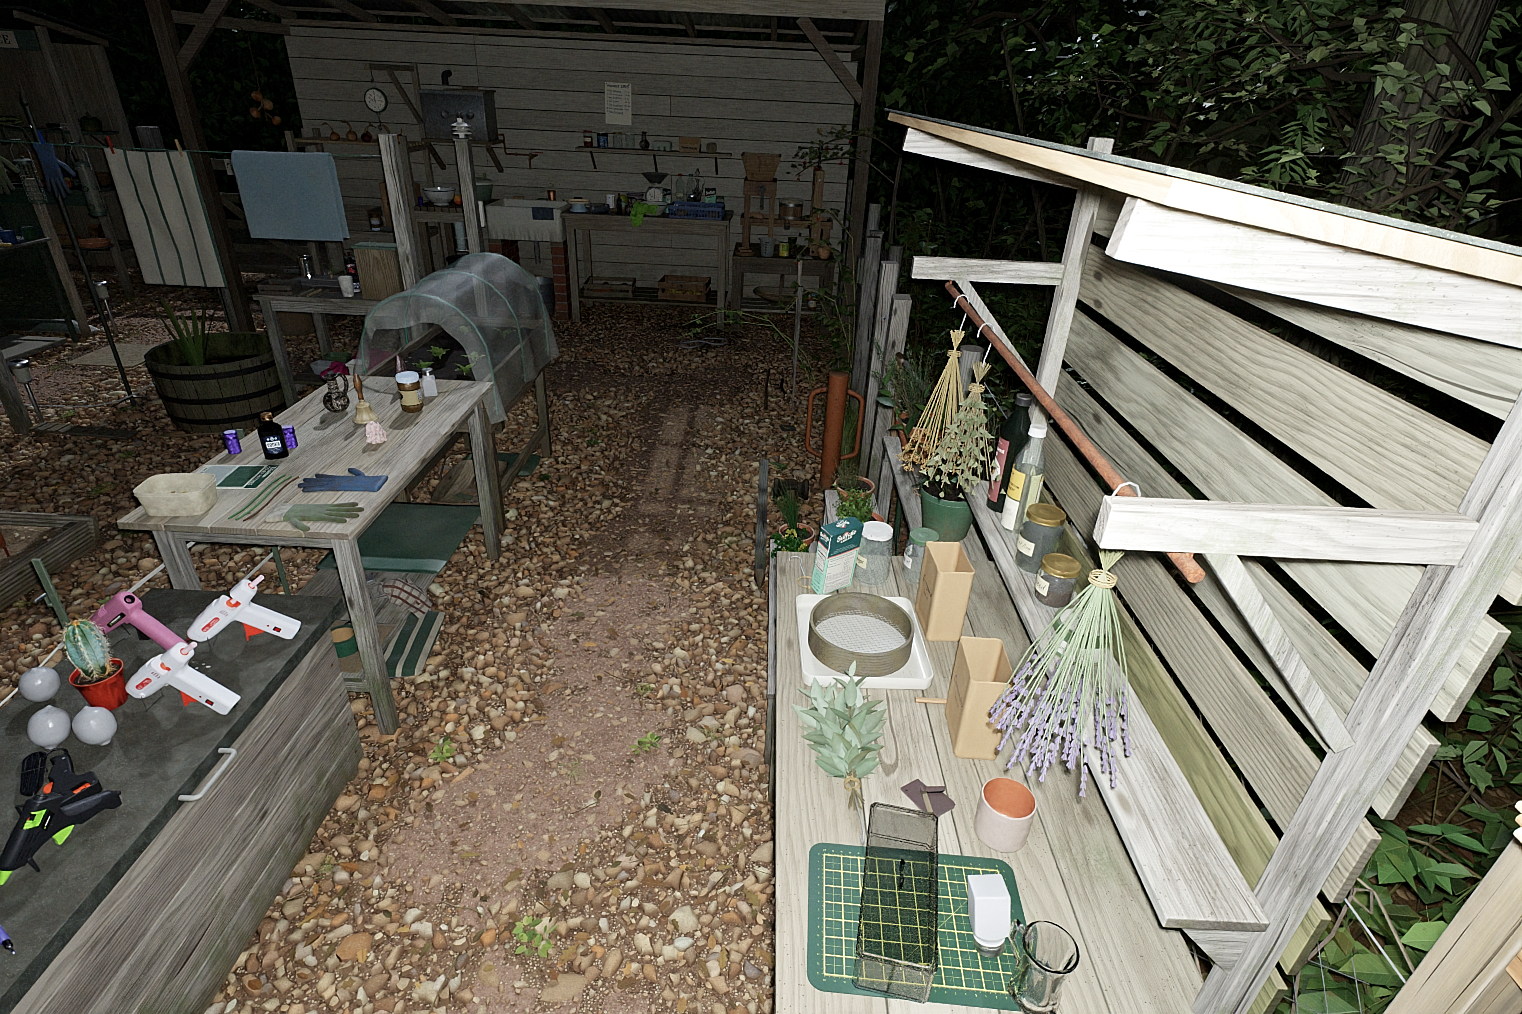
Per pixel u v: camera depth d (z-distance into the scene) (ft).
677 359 19.045
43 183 20.936
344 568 6.929
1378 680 2.351
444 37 19.982
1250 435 9.819
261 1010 5.613
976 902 3.266
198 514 6.713
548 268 22.670
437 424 8.650
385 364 10.705
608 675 8.830
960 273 5.034
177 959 5.068
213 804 5.336
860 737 4.325
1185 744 3.573
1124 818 3.137
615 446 14.389
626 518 12.002
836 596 5.422
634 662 9.048
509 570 10.601
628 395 16.732
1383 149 6.235
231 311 18.464
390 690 7.750
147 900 4.781
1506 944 1.918
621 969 5.967
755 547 11.087
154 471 12.730
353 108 20.812
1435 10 7.510
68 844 4.465
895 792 4.166
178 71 16.237
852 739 4.259
